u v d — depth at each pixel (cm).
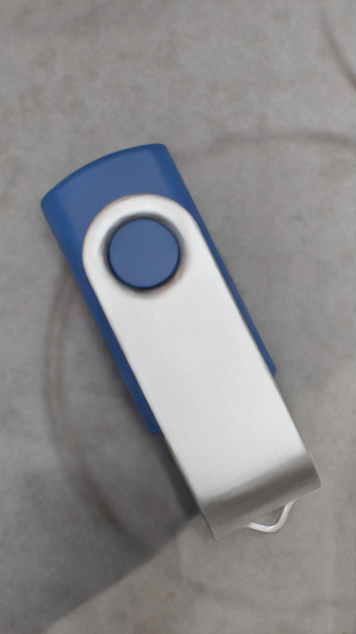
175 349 14.6
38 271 15.7
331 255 16.3
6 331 15.6
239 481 14.6
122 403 15.8
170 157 15.0
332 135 16.5
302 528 16.0
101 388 15.7
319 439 16.1
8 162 15.8
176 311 14.6
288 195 16.3
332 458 16.1
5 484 15.4
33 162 15.8
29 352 15.6
